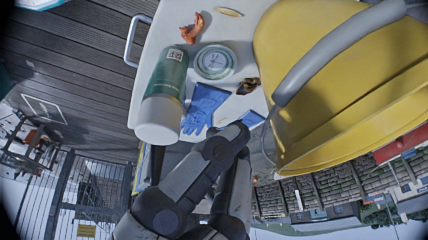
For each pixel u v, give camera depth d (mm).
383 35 55
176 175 68
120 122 1314
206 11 204
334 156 228
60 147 1622
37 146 1089
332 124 71
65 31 490
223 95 379
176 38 240
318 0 120
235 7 203
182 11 199
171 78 192
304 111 99
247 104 438
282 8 165
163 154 247
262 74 202
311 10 118
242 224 64
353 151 211
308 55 78
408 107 126
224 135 96
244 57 294
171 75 195
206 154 79
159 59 222
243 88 374
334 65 80
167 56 221
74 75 740
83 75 767
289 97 99
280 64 141
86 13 464
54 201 1244
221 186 87
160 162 234
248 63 308
